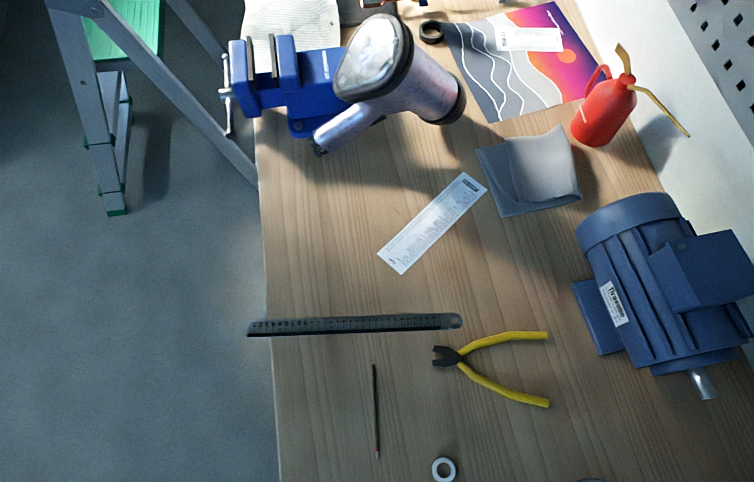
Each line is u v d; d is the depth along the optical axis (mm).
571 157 746
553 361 653
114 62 1208
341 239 727
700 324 529
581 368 649
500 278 702
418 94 660
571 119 824
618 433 616
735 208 639
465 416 623
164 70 1199
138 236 1719
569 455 604
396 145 799
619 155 794
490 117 824
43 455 1422
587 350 659
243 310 1608
